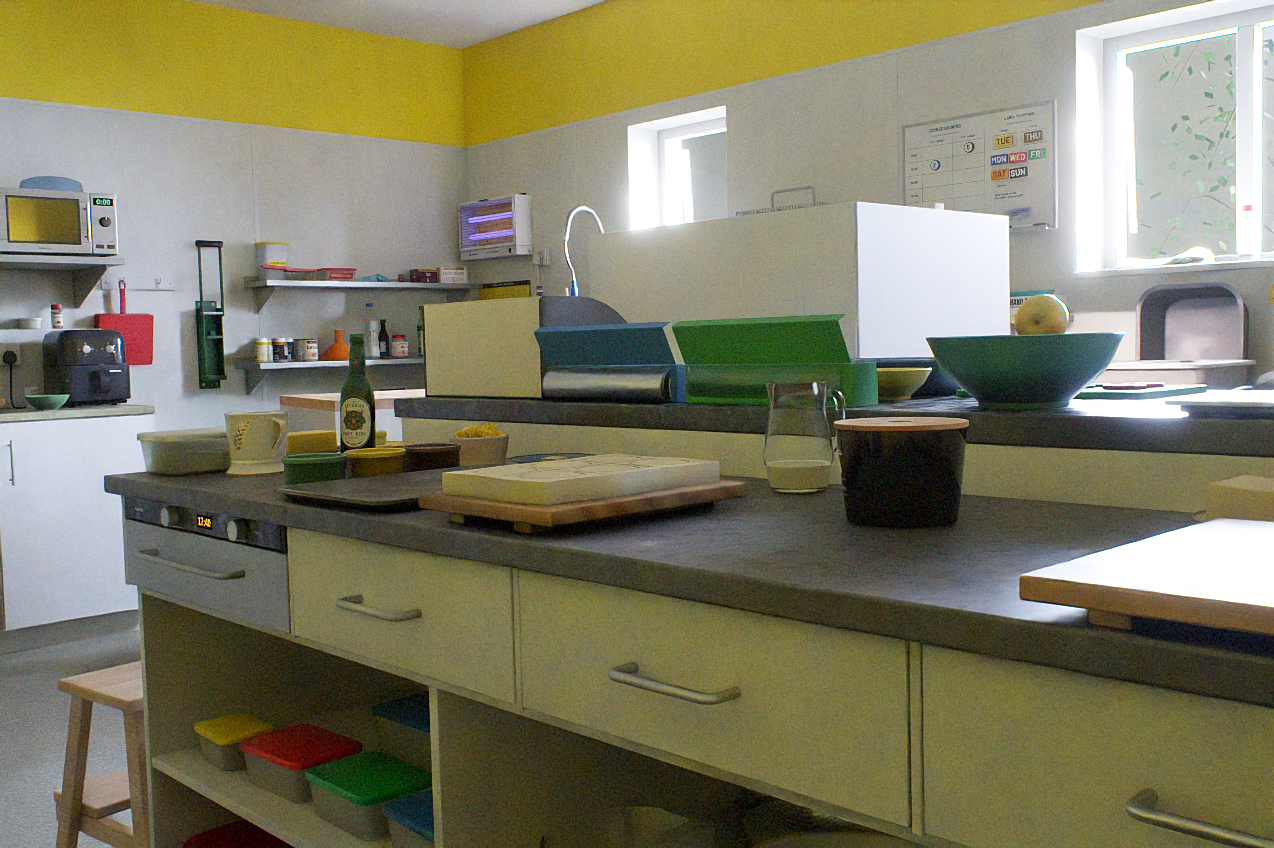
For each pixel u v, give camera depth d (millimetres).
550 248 6197
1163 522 1256
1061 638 825
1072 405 1610
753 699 1056
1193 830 748
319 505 1580
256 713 2225
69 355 4883
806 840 1374
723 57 5291
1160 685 779
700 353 1899
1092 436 1400
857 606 946
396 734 2178
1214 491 1152
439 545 1354
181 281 5616
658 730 1144
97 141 5347
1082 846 844
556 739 1573
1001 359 1525
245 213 5818
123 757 3393
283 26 5932
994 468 1495
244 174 5810
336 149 6138
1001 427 1482
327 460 1740
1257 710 755
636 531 1290
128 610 4895
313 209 6059
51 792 3134
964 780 909
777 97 5085
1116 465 1384
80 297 5263
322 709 2316
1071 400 1728
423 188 6493
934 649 921
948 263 2842
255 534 1714
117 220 5413
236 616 1774
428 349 2456
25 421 4614
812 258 2690
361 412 2018
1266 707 751
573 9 5925
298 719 2282
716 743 1091
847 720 984
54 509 4673
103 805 2341
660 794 1704
